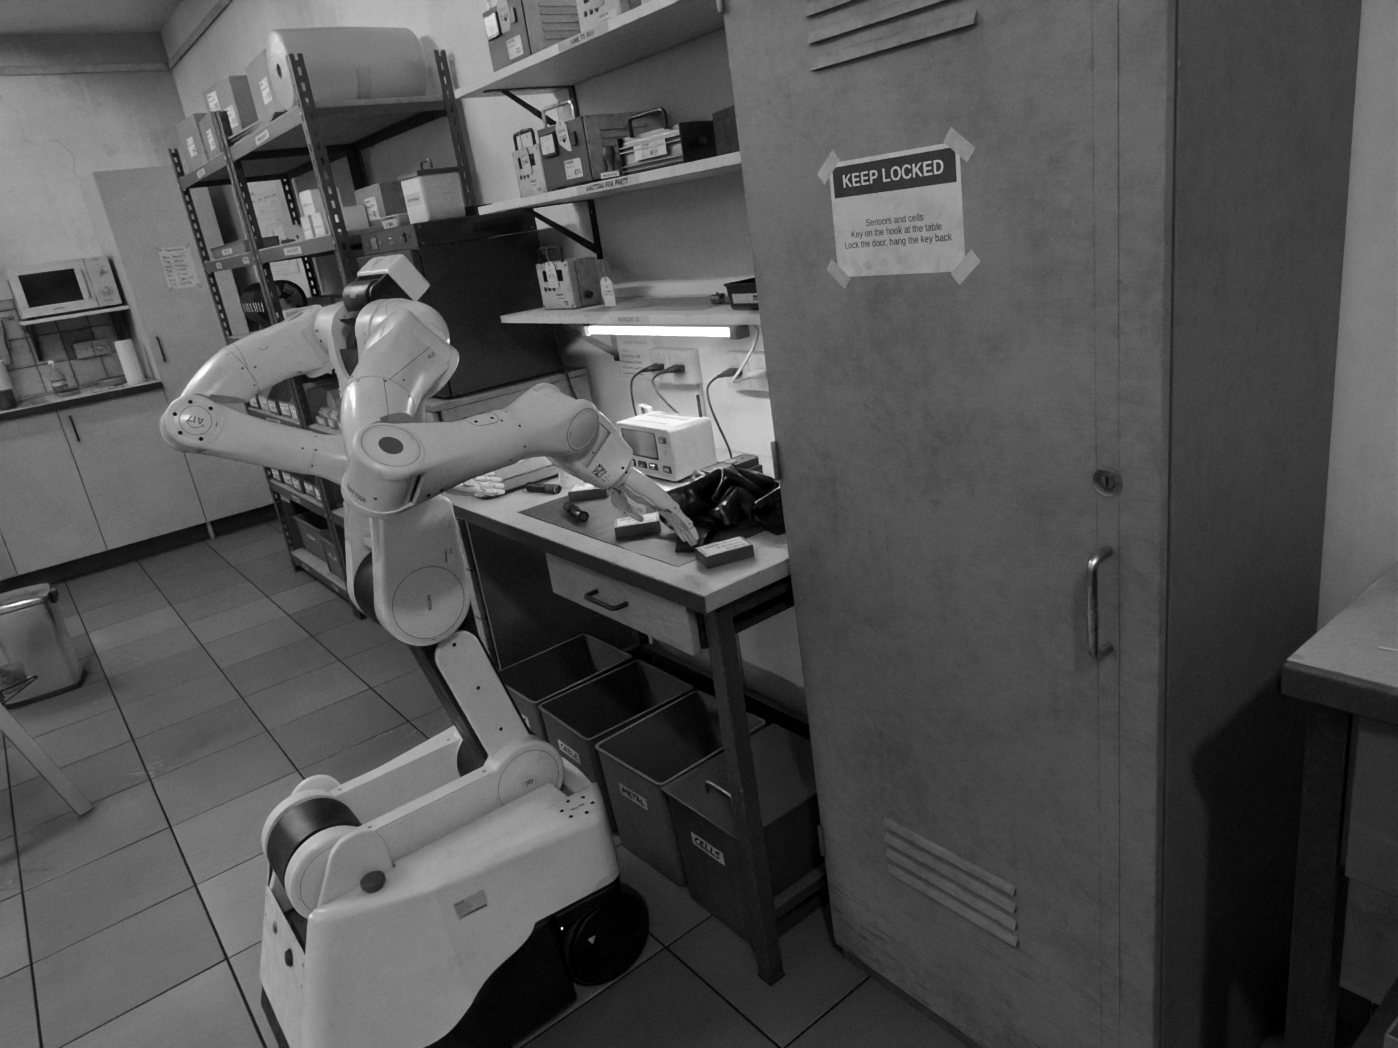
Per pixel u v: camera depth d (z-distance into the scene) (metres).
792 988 1.716
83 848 2.486
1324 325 1.160
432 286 2.386
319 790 1.721
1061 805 1.209
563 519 1.924
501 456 1.271
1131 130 0.889
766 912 1.687
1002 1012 1.425
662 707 2.235
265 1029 1.802
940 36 1.014
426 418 2.476
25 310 4.784
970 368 1.114
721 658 1.518
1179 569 1.027
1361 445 1.228
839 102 1.146
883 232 1.153
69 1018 1.904
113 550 5.029
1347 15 1.055
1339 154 1.104
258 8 3.911
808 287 1.281
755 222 1.324
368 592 1.601
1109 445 1.005
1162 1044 1.226
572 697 2.360
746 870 1.667
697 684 2.756
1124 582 1.040
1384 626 0.886
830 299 1.256
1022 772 1.245
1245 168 0.968
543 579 2.700
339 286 4.174
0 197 4.910
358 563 1.662
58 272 5.068
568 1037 1.684
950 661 1.286
